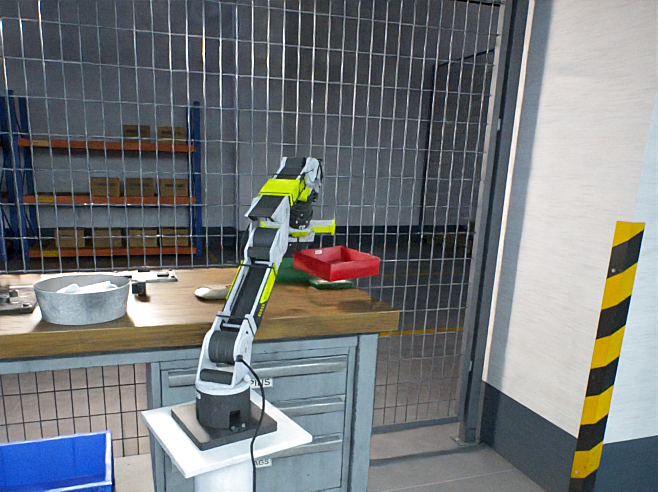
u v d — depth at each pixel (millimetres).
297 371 1281
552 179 1861
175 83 6781
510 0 1854
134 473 1685
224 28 6790
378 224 8126
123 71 6572
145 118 6780
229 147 7180
